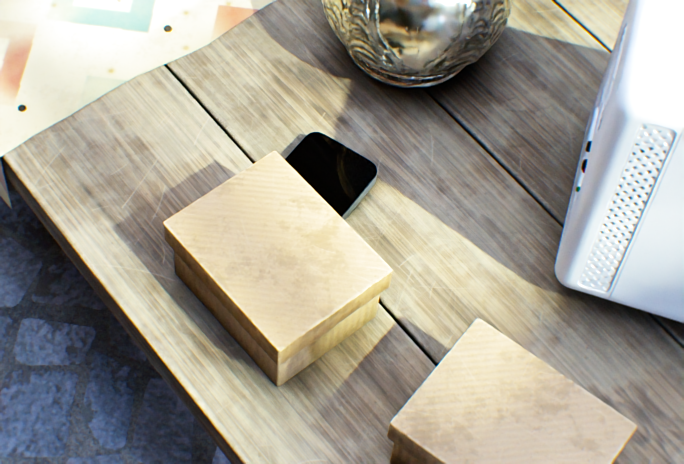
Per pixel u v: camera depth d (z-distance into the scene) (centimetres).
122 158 115.7
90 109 118.4
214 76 120.9
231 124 118.1
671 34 90.7
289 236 103.6
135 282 109.1
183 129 117.6
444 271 110.8
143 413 187.9
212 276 101.4
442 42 112.4
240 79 120.9
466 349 98.9
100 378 190.5
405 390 104.8
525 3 127.4
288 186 106.2
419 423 95.5
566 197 115.4
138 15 124.4
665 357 107.2
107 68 120.8
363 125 118.6
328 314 100.1
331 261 102.6
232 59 122.1
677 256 99.4
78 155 115.7
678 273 101.0
